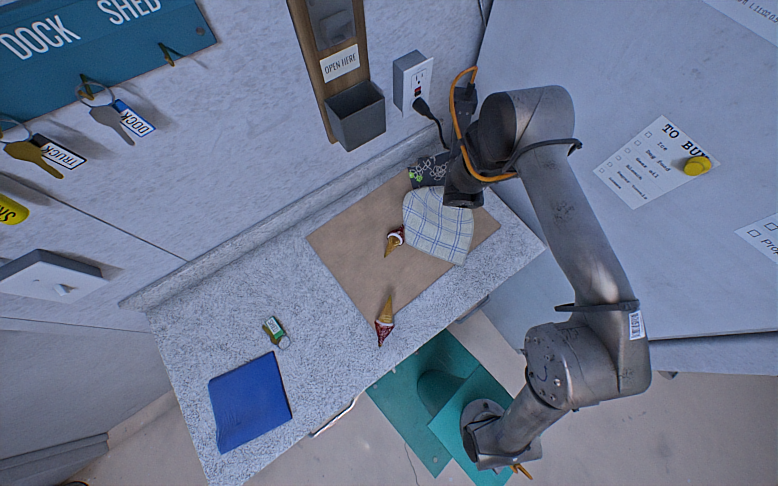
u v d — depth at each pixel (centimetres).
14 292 43.9
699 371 61.4
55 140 35.7
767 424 136.4
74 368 85.0
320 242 75.2
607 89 46.7
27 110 31.0
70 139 36.5
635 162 49.1
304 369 64.2
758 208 39.3
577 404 22.7
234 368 64.4
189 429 60.0
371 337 66.7
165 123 41.5
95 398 105.6
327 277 72.2
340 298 70.2
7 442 94.0
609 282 21.1
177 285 68.1
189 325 67.9
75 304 57.0
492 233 76.0
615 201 56.1
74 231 45.8
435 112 79.3
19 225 40.5
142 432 136.4
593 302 22.2
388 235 72.7
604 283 21.2
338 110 55.9
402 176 82.8
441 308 69.1
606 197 57.2
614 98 46.5
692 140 41.2
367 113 52.8
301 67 47.0
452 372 144.3
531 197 26.2
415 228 75.9
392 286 70.7
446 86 73.3
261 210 68.1
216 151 49.6
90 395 101.9
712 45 34.7
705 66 36.1
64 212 42.7
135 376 110.6
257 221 70.3
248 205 64.2
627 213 55.4
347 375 63.7
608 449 132.9
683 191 45.6
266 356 64.7
